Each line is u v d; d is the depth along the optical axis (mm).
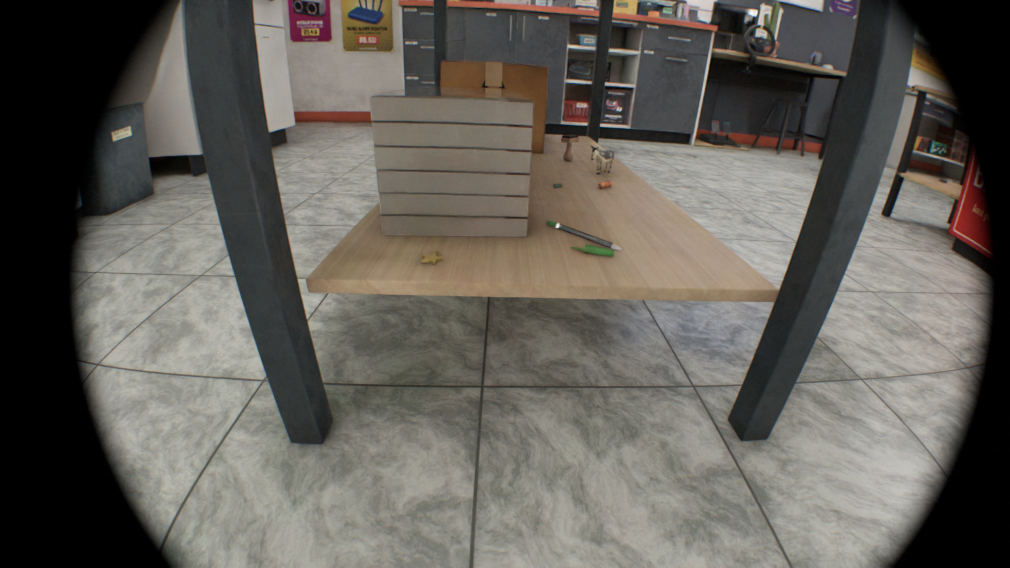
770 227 1397
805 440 531
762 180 2158
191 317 701
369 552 374
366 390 579
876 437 532
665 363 677
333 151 2164
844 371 674
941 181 1593
